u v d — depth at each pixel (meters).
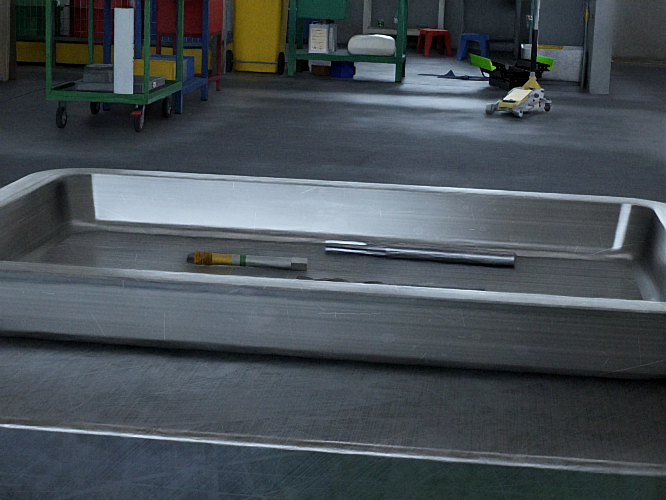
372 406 0.531
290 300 0.574
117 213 0.809
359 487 0.492
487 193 0.789
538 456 0.485
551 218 0.784
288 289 0.558
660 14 15.584
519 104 9.725
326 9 11.754
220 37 10.495
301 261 0.725
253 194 0.800
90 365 0.567
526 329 0.567
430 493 0.489
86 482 0.503
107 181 0.808
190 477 0.498
